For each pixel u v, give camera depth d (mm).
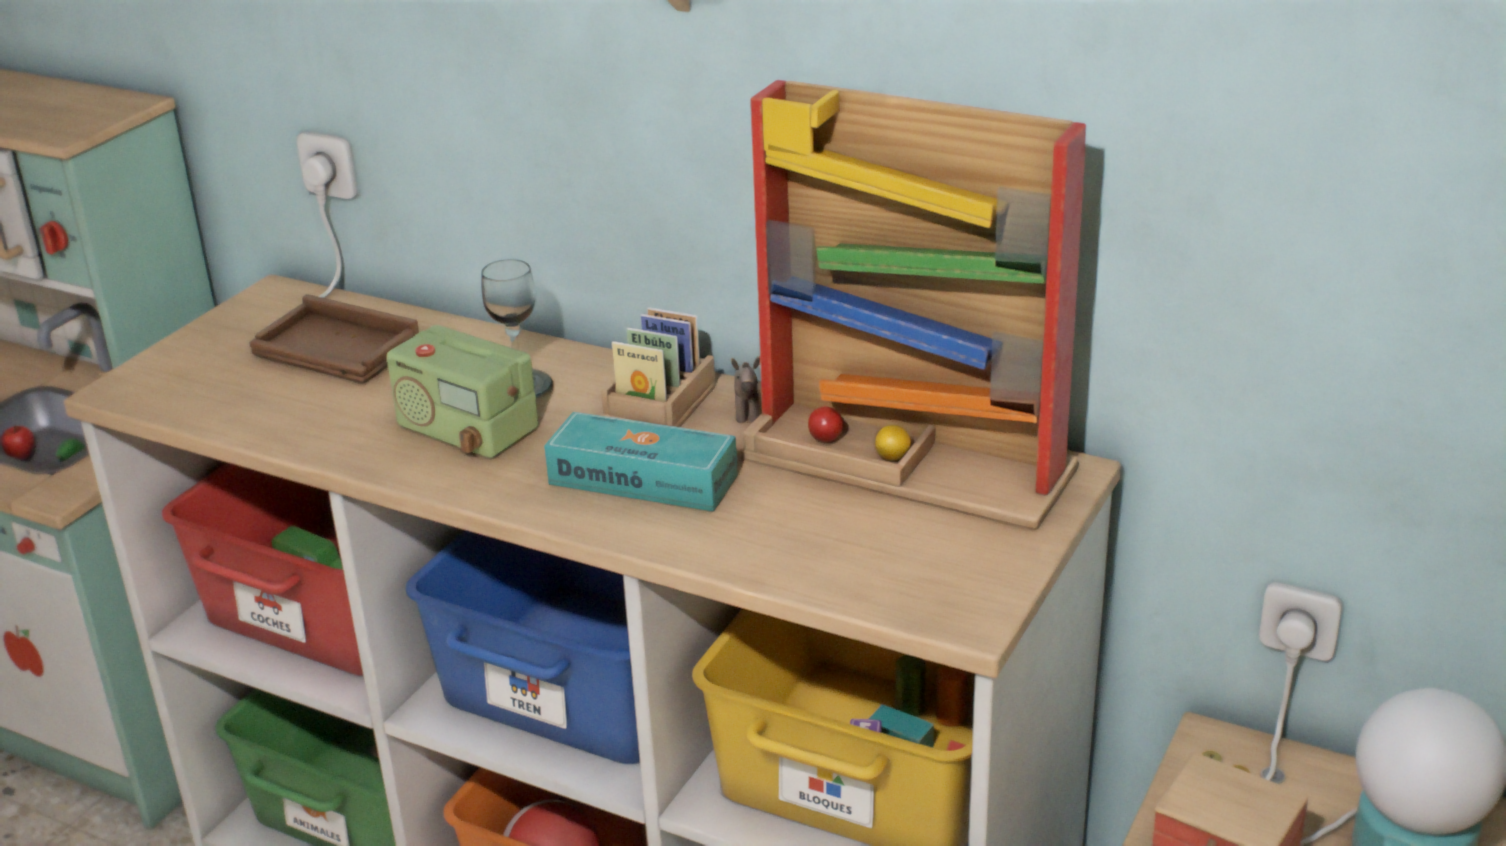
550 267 2173
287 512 2425
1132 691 2062
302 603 2172
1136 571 1980
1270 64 1639
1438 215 1632
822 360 1937
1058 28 1720
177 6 2259
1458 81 1566
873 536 1794
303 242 2356
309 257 2364
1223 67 1662
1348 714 1937
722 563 1762
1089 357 1878
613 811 2000
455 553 2135
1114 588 2005
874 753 1830
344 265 2340
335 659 2204
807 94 1787
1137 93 1714
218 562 2215
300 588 2157
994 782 1731
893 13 1795
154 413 2067
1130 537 1962
